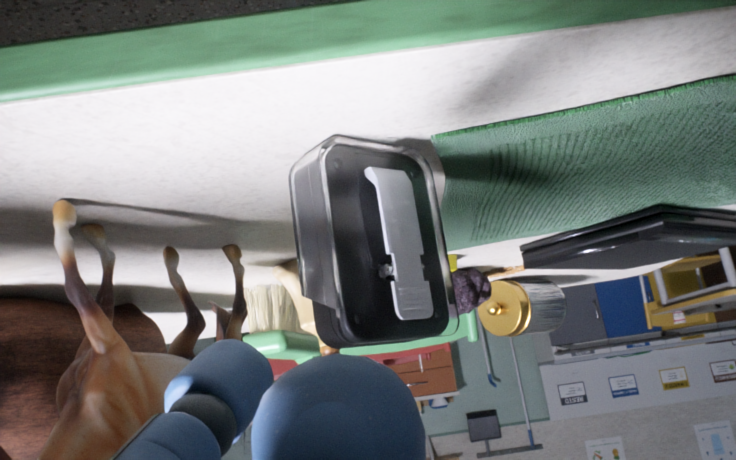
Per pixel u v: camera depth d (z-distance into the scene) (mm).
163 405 327
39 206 310
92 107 222
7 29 1191
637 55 242
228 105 235
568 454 5020
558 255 556
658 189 448
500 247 588
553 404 5086
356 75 226
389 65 222
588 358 4707
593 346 4509
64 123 230
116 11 1184
